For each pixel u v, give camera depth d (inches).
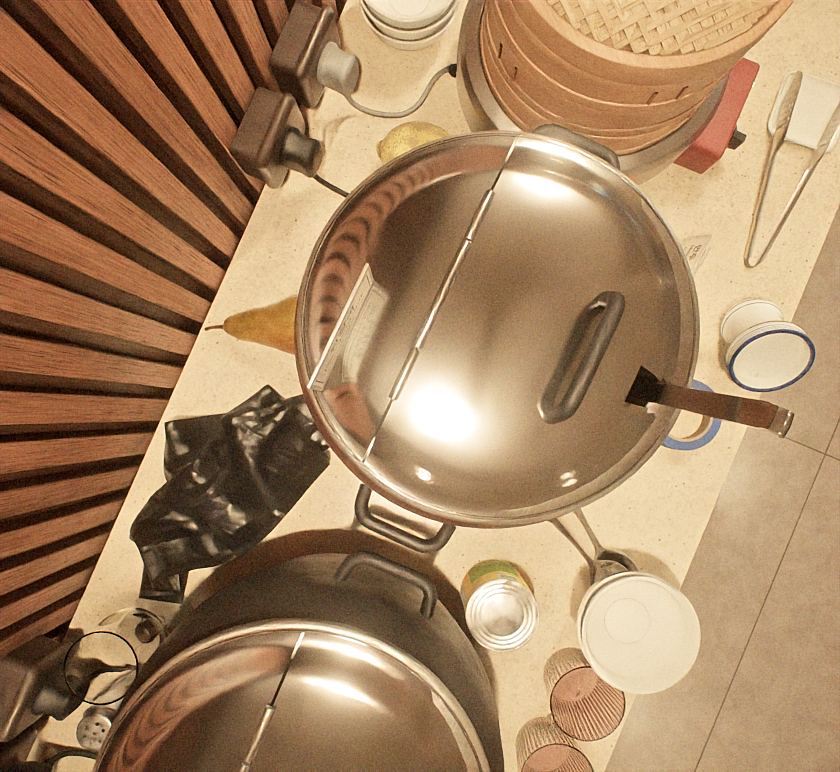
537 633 32.86
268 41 29.11
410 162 21.15
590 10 22.19
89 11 17.06
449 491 20.76
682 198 33.57
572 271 20.51
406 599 24.46
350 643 20.69
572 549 32.99
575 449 20.53
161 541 31.13
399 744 20.20
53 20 16.09
